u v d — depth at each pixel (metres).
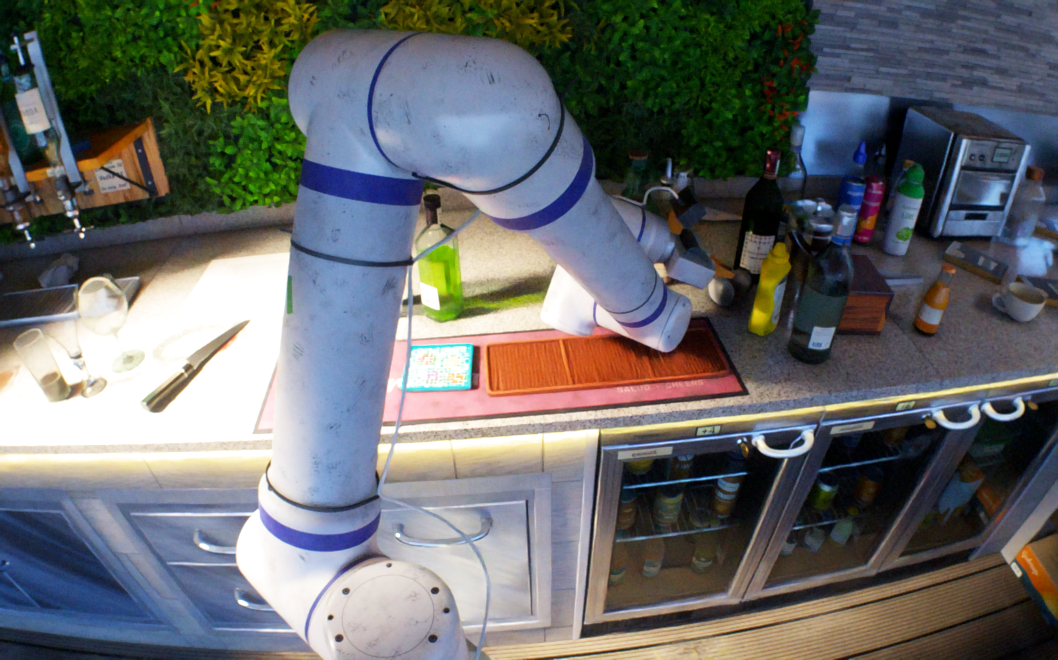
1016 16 1.395
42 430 0.986
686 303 0.964
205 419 1.023
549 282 1.367
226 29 1.273
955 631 1.506
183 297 1.358
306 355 0.605
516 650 1.585
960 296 1.312
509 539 1.265
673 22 1.400
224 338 1.211
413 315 1.274
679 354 1.144
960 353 1.135
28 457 1.014
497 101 0.451
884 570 1.591
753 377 1.096
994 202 1.455
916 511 1.415
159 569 1.263
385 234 0.583
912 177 1.348
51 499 1.090
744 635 1.588
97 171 1.473
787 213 1.432
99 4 1.204
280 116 1.451
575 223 0.624
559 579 1.391
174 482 1.084
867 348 1.157
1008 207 1.469
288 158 1.518
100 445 0.967
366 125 0.514
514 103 0.456
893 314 1.252
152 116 1.418
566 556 1.331
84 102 1.357
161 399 1.048
